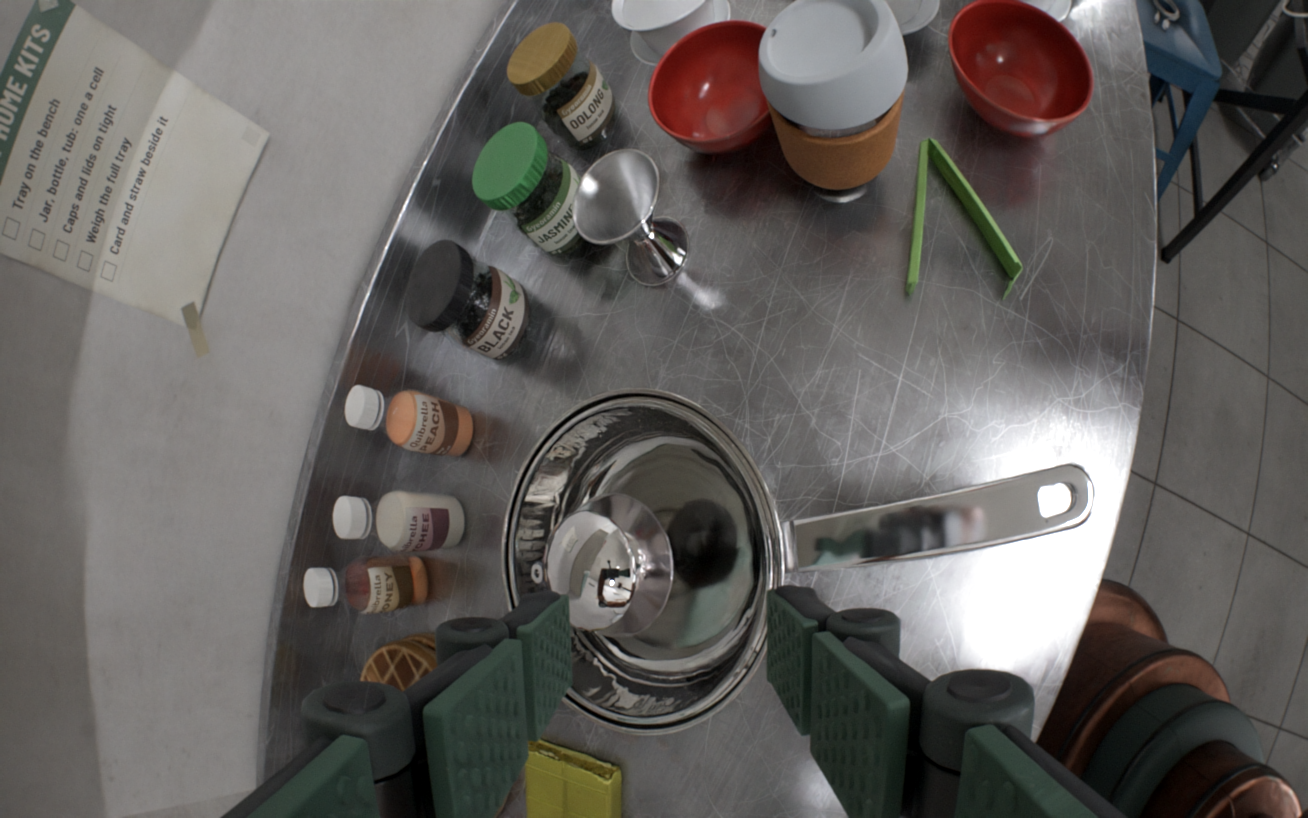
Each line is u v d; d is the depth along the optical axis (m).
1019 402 0.252
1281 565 0.499
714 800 0.270
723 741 0.278
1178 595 0.658
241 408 0.307
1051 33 0.239
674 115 0.364
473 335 0.346
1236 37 0.506
